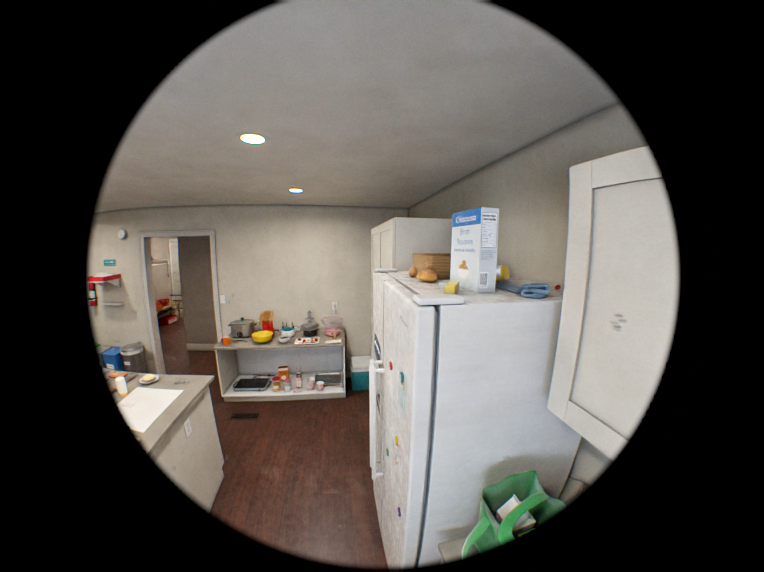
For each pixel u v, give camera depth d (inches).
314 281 135.07
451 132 44.13
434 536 31.36
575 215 24.31
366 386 131.50
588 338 23.18
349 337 141.79
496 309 27.97
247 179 76.26
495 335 28.36
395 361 36.98
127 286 119.09
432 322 26.96
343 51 24.02
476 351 28.22
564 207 40.01
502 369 29.10
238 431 95.92
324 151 54.43
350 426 103.48
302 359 138.06
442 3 17.16
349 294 138.87
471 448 29.92
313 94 32.22
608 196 20.73
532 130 40.87
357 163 63.01
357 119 39.87
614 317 20.47
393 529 38.89
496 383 29.21
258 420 103.98
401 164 63.57
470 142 48.27
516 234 52.82
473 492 31.10
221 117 36.59
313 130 43.70
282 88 30.35
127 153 44.09
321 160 60.48
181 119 35.30
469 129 42.52
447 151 53.76
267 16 17.87
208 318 170.31
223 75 26.13
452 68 26.53
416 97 33.14
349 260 136.64
